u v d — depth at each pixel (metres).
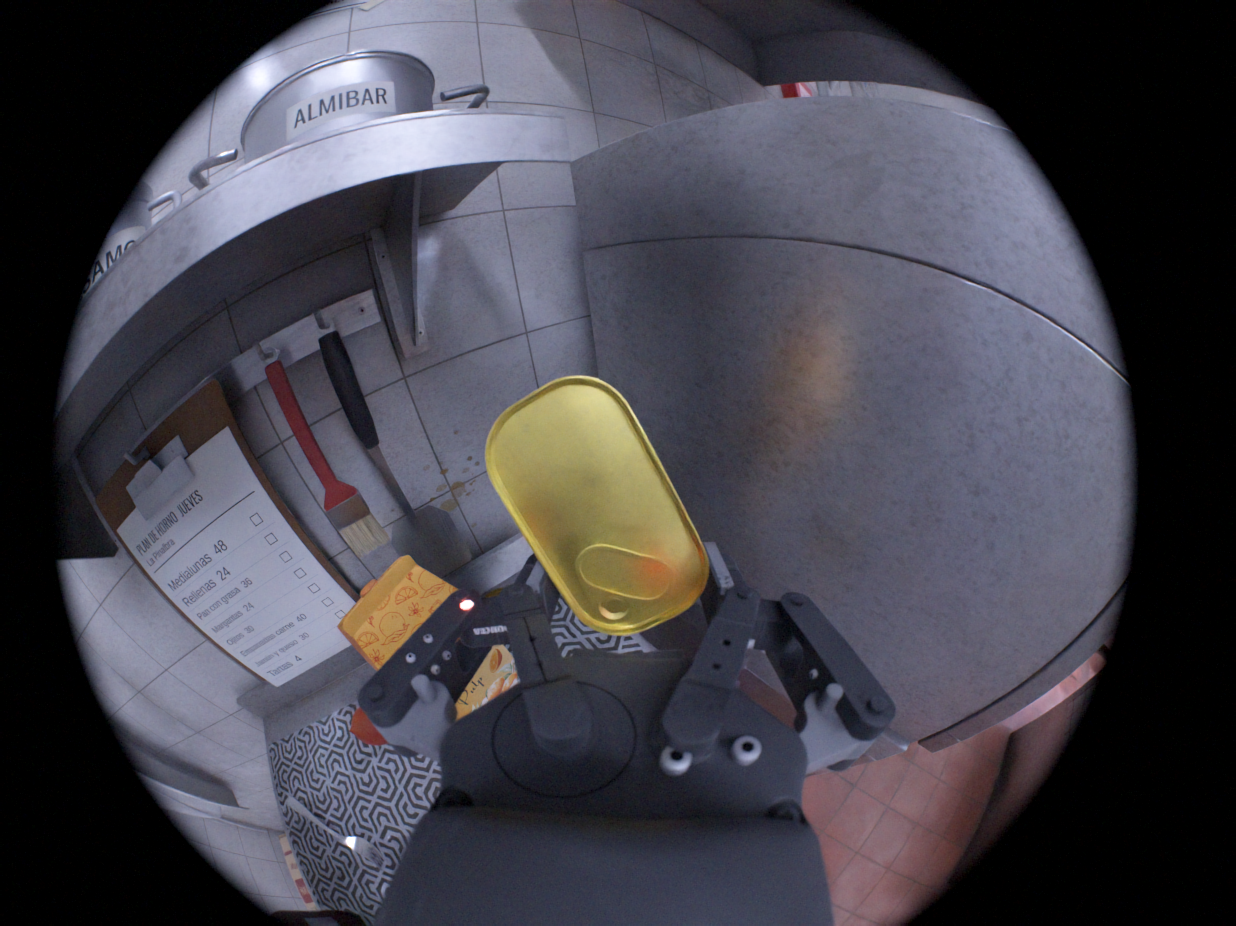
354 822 0.164
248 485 0.183
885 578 0.187
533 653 0.074
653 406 0.333
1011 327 0.056
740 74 0.281
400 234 0.155
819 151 0.092
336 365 0.199
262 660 0.222
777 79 0.279
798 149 0.100
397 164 0.072
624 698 0.066
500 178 0.244
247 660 0.206
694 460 0.322
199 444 0.137
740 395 0.242
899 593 0.178
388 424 0.300
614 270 0.276
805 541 0.248
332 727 0.266
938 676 0.147
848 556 0.214
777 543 0.276
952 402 0.108
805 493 0.230
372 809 0.186
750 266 0.178
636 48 0.188
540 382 0.400
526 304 0.340
